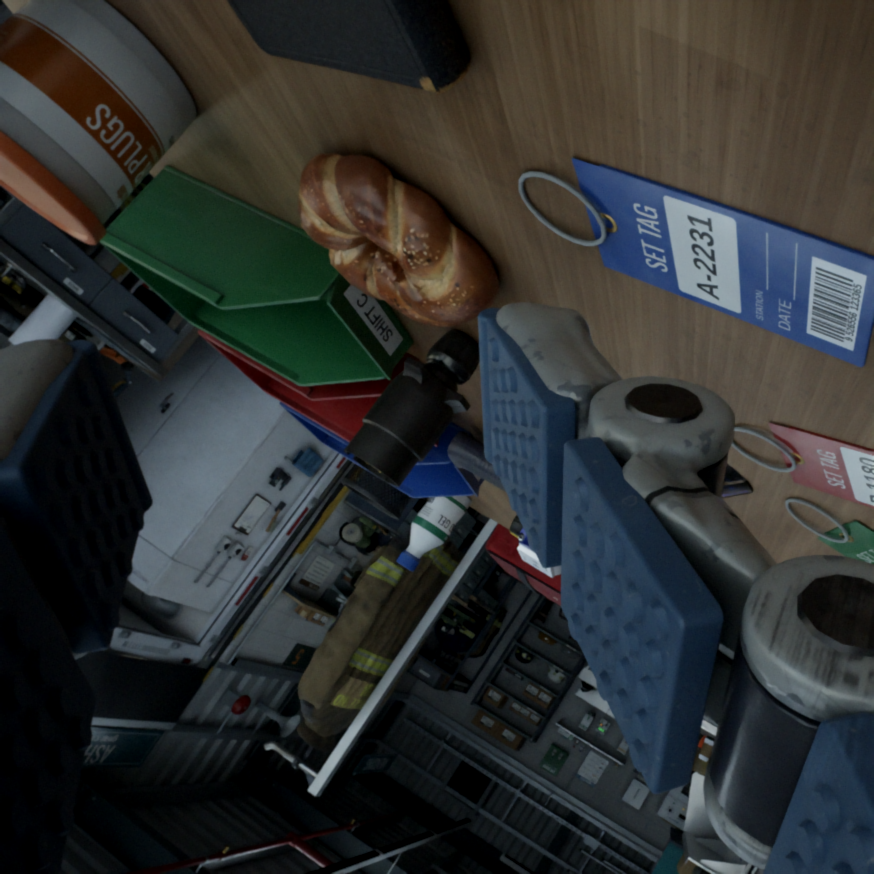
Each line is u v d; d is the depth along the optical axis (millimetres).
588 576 66
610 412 71
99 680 4735
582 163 258
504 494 927
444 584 2898
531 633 10433
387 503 864
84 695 62
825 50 171
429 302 366
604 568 64
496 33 224
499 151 280
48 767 53
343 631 2507
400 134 306
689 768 62
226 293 458
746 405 359
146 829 4772
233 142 406
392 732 10164
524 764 9881
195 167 476
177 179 496
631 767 9853
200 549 5276
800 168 209
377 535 7066
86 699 62
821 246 231
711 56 190
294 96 323
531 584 2771
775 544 524
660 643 54
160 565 5019
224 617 5748
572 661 10304
